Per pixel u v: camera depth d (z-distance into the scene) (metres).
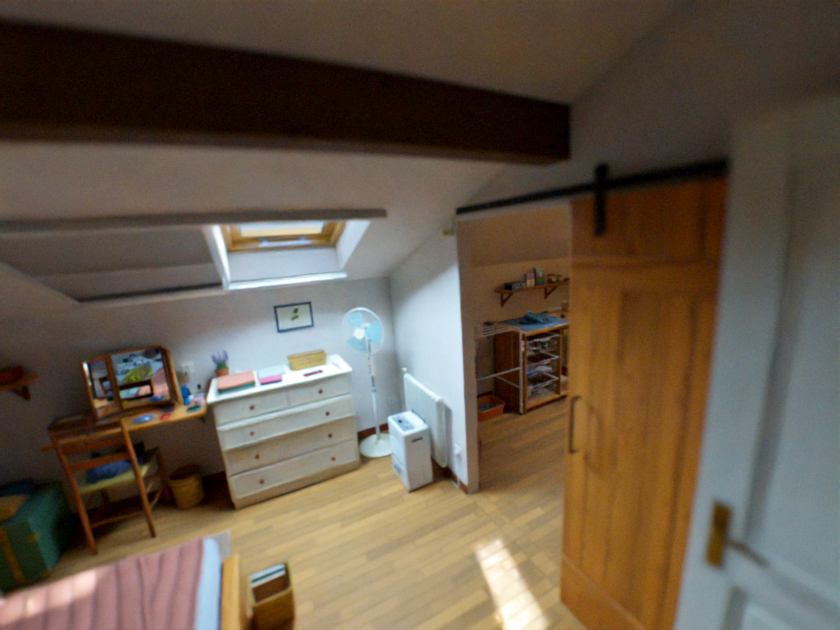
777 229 0.681
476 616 1.663
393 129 1.009
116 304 2.300
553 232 3.072
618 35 1.021
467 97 1.107
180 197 1.325
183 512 2.460
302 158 1.278
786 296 0.692
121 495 2.496
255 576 1.671
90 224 1.300
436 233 2.382
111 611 1.240
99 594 1.308
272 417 2.461
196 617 1.221
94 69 0.688
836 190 0.602
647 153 1.098
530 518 2.255
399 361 3.358
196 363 2.624
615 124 1.176
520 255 3.669
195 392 2.647
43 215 1.212
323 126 0.919
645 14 0.961
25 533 1.849
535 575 1.857
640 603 1.285
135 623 1.193
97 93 0.696
